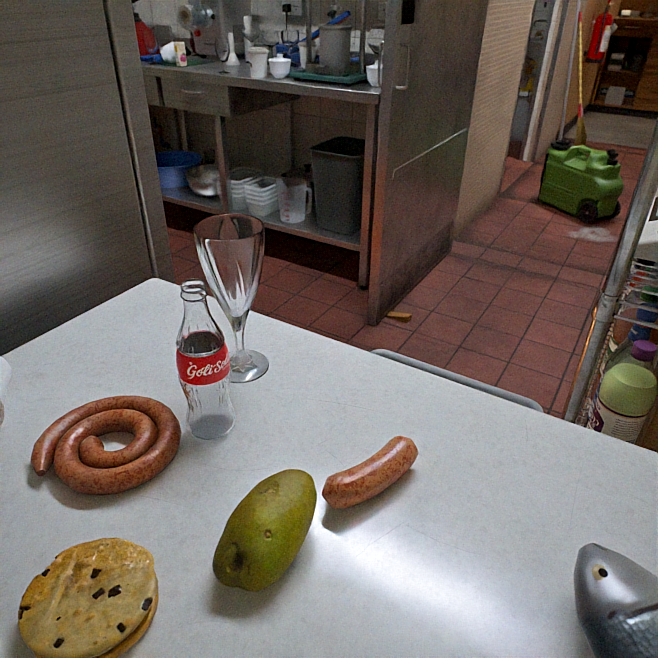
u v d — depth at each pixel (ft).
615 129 17.863
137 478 1.654
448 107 7.564
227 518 1.604
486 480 1.736
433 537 1.557
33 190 2.447
